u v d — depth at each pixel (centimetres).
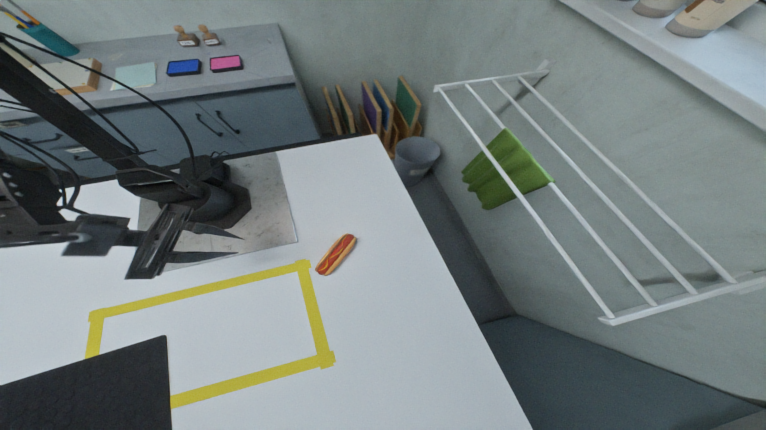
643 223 49.6
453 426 34.8
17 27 69.8
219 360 38.5
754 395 42.2
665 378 51.6
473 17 75.2
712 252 41.0
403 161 118.4
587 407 48.5
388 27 102.1
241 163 56.8
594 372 58.6
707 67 34.4
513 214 90.1
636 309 32.1
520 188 48.0
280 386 36.9
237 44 82.9
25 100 25.1
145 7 77.1
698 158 38.8
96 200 52.7
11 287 43.7
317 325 41.0
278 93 82.7
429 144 126.5
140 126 83.6
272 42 83.6
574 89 53.5
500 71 72.2
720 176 37.2
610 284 61.6
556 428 45.3
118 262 46.1
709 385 48.2
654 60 38.5
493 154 51.9
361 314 41.9
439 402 36.1
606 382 54.3
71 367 37.6
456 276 128.6
